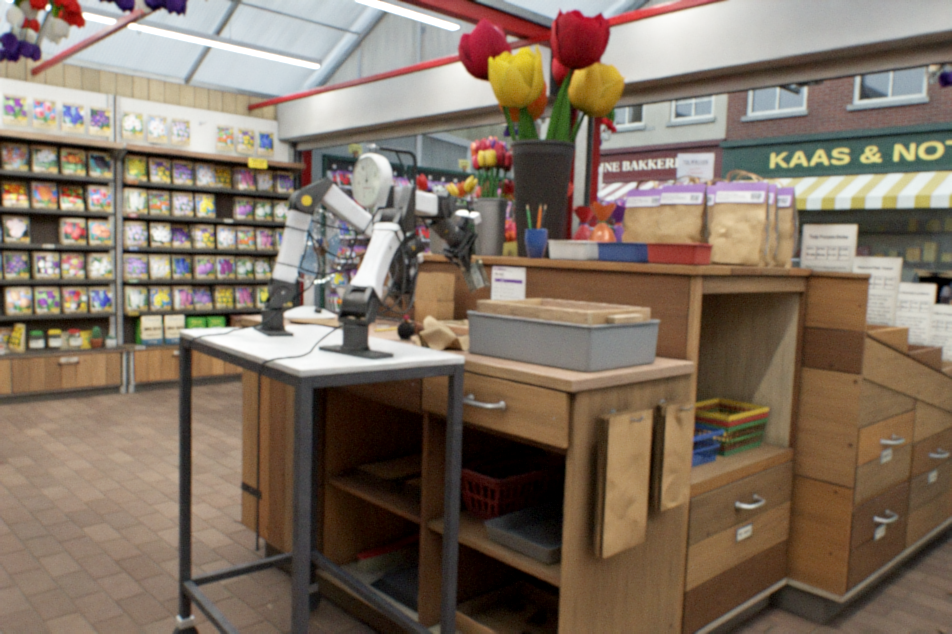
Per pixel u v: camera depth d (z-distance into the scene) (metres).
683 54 3.765
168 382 5.979
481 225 2.932
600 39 2.507
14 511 3.218
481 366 1.853
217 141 6.253
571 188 3.081
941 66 4.091
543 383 1.708
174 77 6.061
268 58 6.186
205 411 5.228
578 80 2.714
